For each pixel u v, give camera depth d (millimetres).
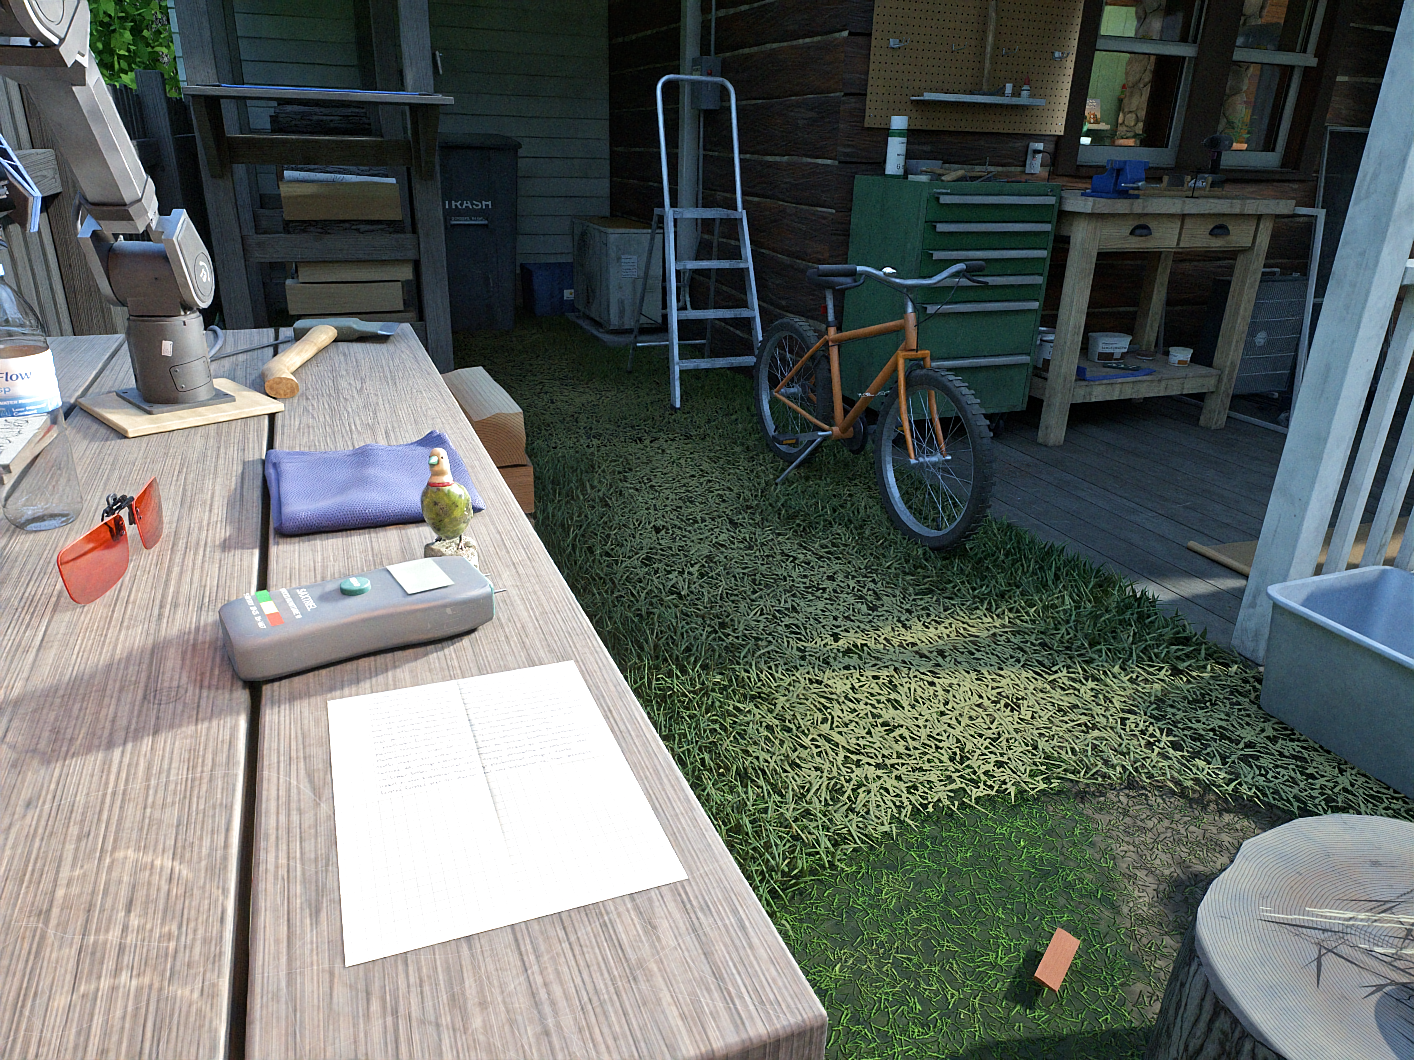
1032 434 3866
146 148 3316
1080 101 3841
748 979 330
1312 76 4277
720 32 4381
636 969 333
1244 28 6719
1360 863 1087
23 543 649
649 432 3709
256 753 492
